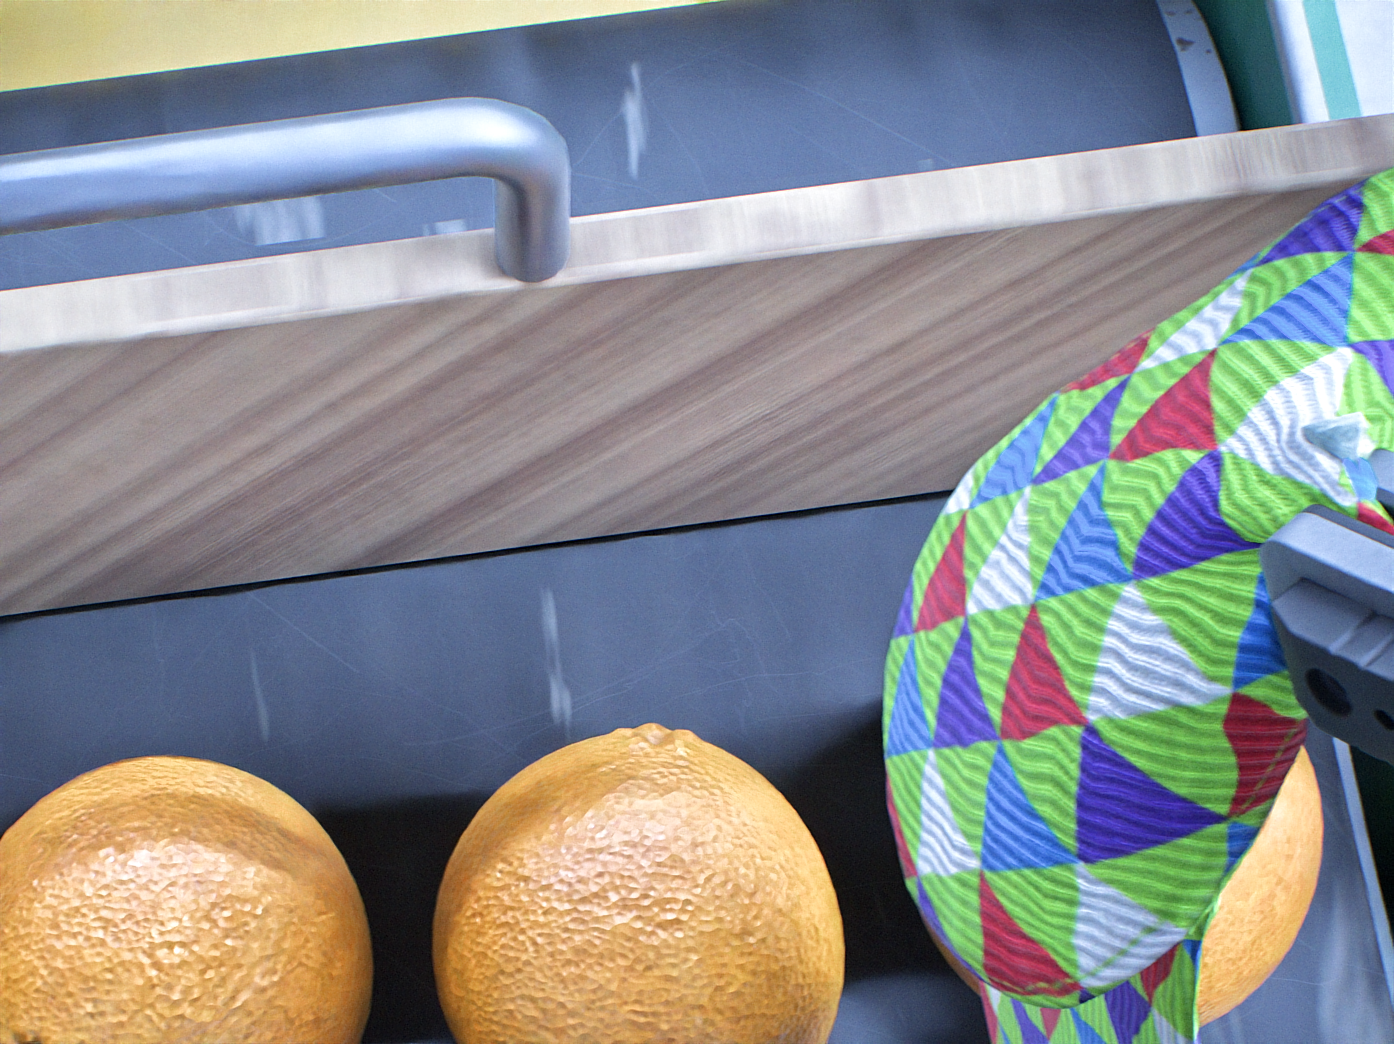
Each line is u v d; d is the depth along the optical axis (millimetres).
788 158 733
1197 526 398
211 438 633
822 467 683
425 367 619
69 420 619
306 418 631
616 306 608
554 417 645
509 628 702
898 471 690
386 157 553
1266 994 679
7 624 702
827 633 702
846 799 691
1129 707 411
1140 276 625
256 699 697
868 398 657
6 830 689
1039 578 428
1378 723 374
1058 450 439
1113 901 428
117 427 624
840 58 747
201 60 1169
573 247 598
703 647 701
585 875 611
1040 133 735
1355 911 684
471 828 636
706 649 700
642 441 660
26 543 664
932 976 680
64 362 598
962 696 447
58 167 551
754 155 734
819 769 693
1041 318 635
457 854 635
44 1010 612
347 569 697
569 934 610
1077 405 445
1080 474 426
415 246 598
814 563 706
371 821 690
